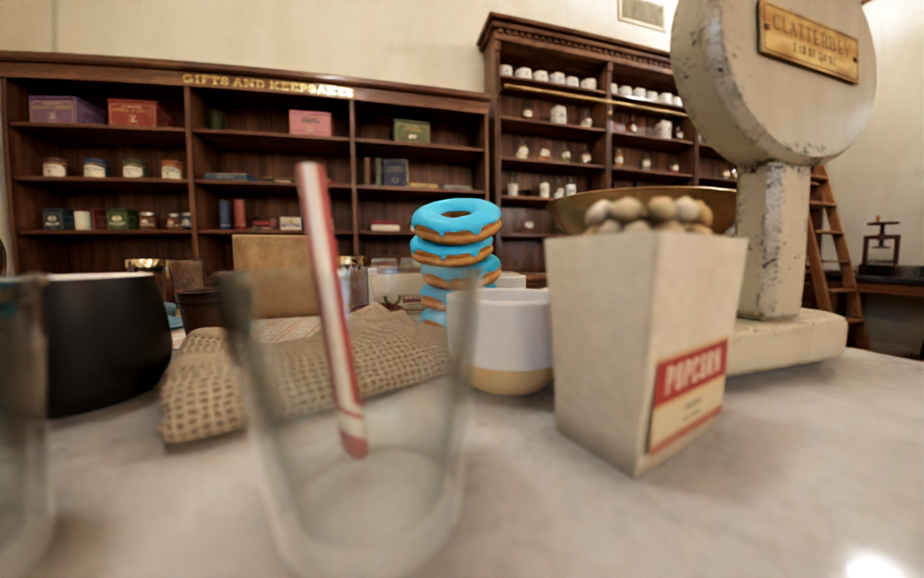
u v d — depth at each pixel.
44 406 0.154
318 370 0.181
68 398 0.159
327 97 1.481
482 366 0.181
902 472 0.112
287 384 0.167
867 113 0.207
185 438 0.136
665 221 0.121
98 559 0.083
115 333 0.172
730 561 0.082
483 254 0.317
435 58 1.850
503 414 0.172
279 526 0.098
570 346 0.139
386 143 1.584
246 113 1.611
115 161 1.488
